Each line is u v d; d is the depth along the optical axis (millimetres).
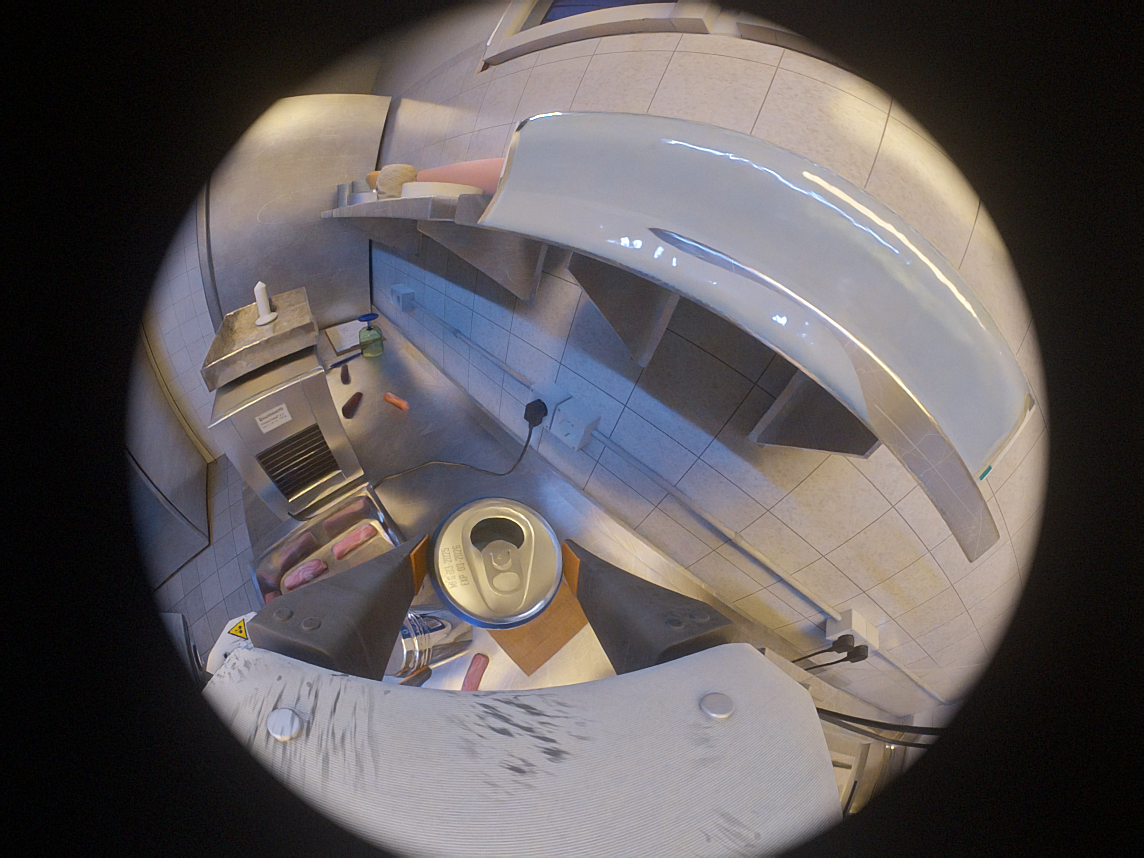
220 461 787
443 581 88
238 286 355
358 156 426
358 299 904
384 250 743
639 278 227
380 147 488
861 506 262
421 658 111
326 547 351
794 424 221
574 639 410
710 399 356
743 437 349
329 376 651
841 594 318
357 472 462
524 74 190
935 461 51
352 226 496
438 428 666
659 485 455
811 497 312
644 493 509
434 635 131
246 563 608
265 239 353
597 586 82
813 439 164
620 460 508
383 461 537
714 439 378
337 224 584
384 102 291
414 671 105
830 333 68
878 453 227
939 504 52
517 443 647
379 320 961
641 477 496
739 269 78
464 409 745
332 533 364
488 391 671
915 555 206
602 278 185
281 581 256
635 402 433
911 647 205
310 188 374
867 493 252
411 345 815
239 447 199
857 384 68
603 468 545
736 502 397
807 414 200
